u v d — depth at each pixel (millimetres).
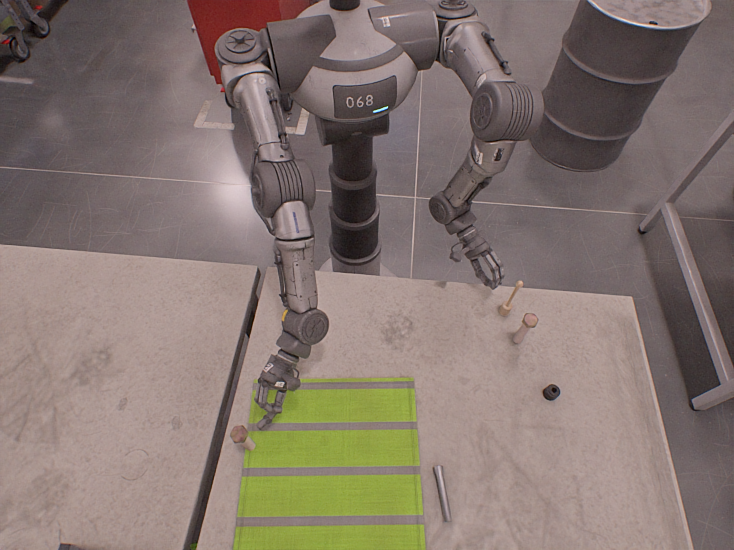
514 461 759
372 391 819
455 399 814
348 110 781
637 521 712
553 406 807
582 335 880
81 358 857
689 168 1756
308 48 738
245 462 756
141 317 903
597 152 2182
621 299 922
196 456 764
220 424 816
